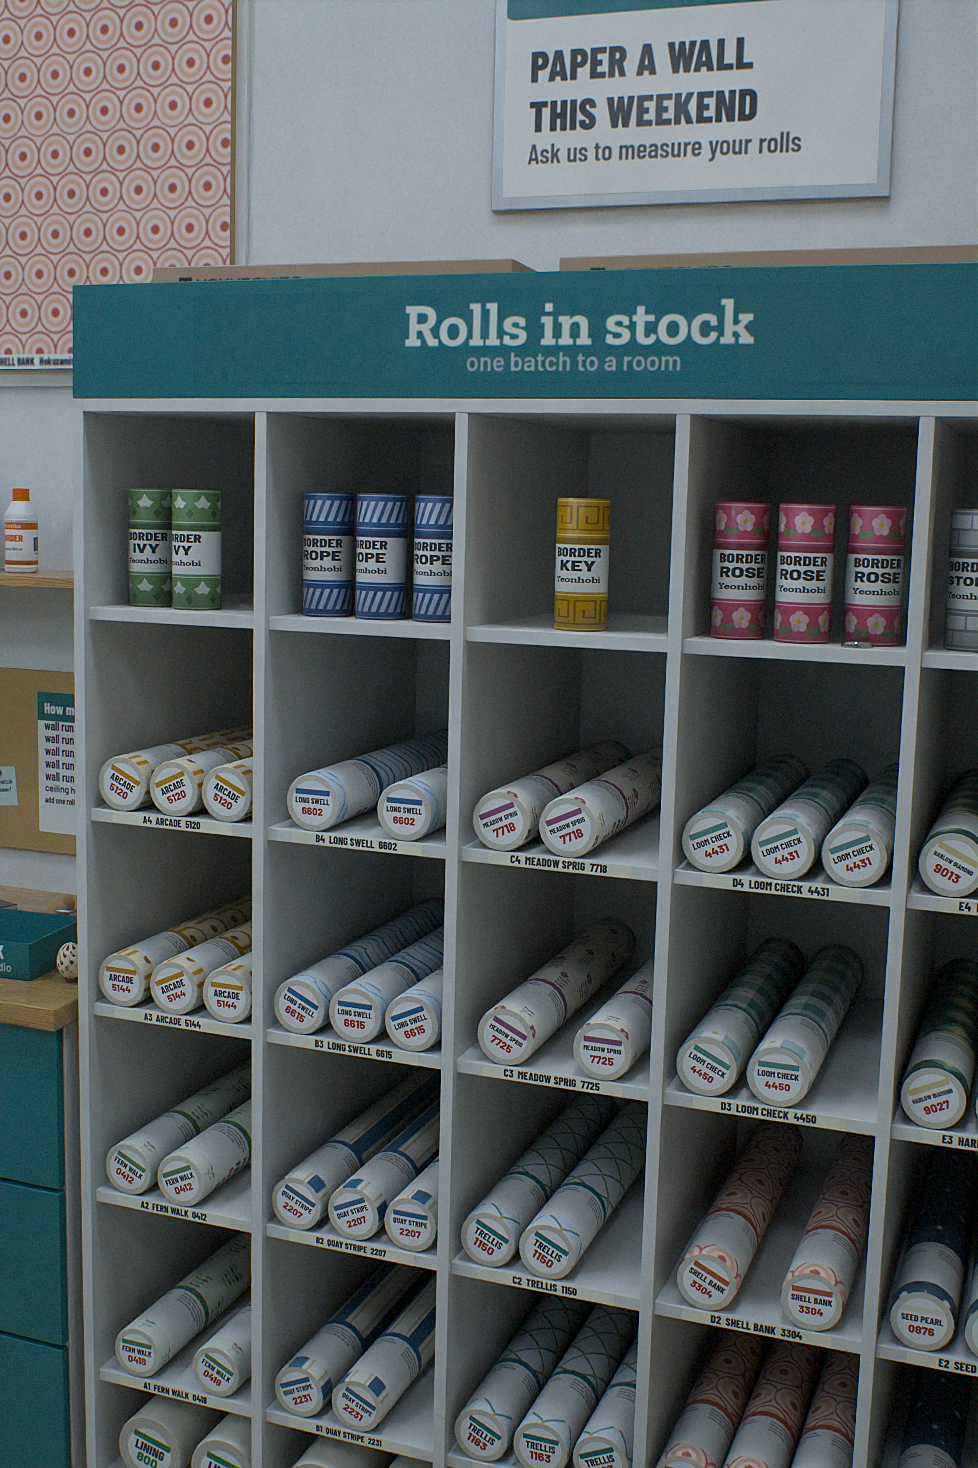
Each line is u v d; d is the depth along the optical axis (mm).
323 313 2141
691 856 2070
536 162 2572
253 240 2777
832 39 2391
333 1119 2560
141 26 2770
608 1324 2524
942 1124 1999
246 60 2728
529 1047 2182
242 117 2743
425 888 2796
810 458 2480
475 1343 2383
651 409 2003
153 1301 2646
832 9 2386
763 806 2190
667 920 2076
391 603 2222
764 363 1947
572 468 2524
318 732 2412
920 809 2073
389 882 2707
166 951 2459
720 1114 2501
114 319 2253
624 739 2639
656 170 2507
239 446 2718
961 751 2453
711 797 2265
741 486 2309
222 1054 2813
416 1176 2425
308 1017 2295
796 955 2540
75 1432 2528
